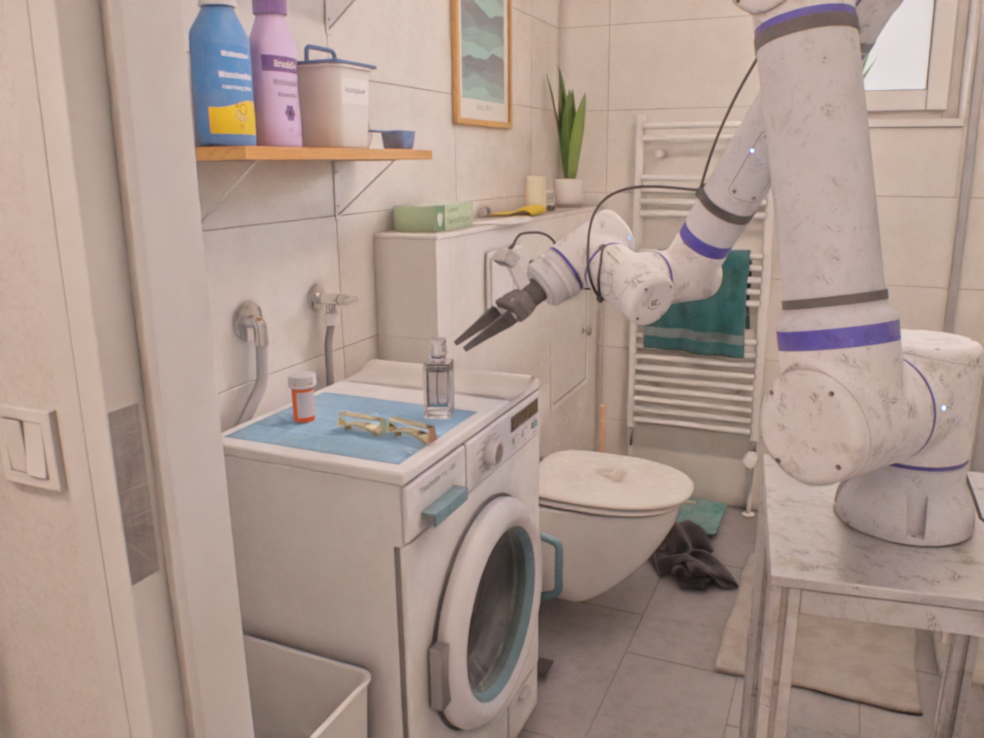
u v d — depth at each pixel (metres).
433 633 1.389
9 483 0.794
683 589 2.501
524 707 1.858
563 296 1.478
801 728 1.514
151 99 0.709
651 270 1.367
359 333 1.890
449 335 1.949
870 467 1.023
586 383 3.076
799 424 1.040
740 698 1.983
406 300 1.908
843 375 1.003
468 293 2.027
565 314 2.760
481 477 1.491
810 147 1.005
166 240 0.740
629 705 1.964
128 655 0.761
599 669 2.107
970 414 1.110
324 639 1.360
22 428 0.760
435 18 2.085
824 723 1.887
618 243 1.449
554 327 2.665
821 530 1.179
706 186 1.372
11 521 0.808
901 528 1.127
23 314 0.727
